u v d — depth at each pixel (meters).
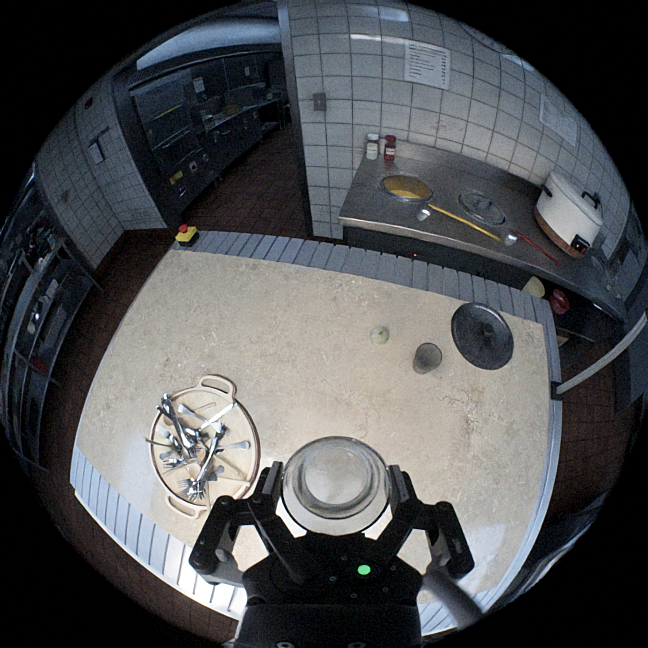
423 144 1.041
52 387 1.483
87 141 1.062
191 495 0.462
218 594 0.308
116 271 2.186
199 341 0.679
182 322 0.716
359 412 0.562
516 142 0.767
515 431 0.489
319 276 0.767
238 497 0.458
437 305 0.692
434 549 0.090
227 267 0.816
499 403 0.534
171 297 0.771
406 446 0.513
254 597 0.055
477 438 0.499
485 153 0.929
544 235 0.812
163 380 0.622
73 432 1.274
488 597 0.200
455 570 0.061
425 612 0.246
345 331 0.669
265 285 0.763
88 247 1.861
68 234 1.504
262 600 0.054
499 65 0.363
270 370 0.626
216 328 0.697
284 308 0.716
